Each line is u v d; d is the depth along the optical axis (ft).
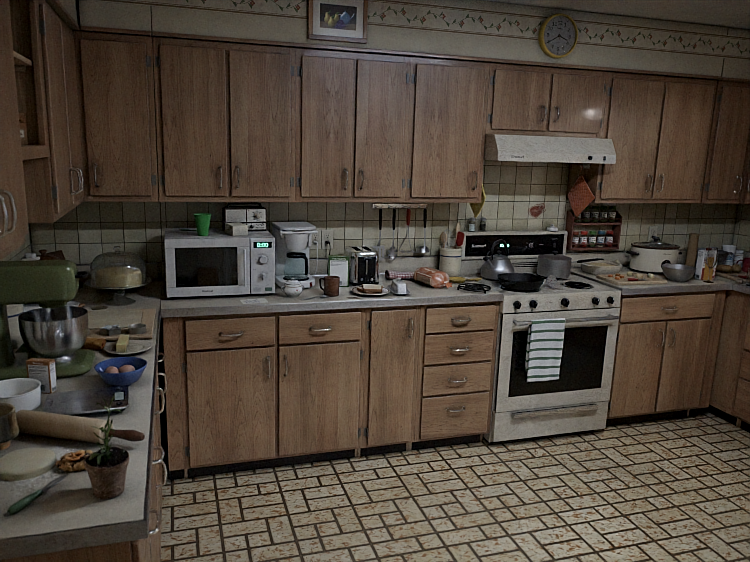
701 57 12.527
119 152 9.756
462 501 10.046
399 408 11.076
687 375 12.929
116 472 4.393
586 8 11.333
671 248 13.287
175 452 10.082
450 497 10.151
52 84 7.233
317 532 9.127
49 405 5.764
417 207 12.501
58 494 4.480
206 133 10.078
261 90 10.191
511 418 11.754
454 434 11.533
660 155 12.759
